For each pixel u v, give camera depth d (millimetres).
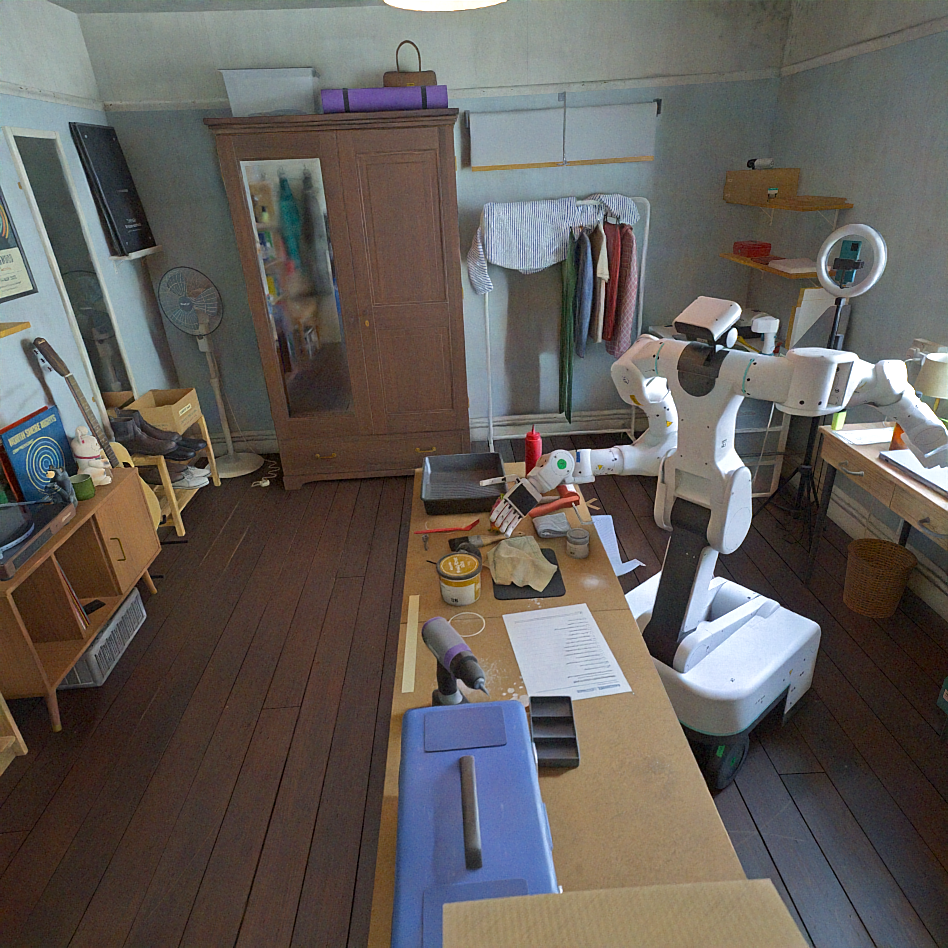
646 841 1033
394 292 3448
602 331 3909
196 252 3892
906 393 1662
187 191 3749
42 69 3063
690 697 1822
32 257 2871
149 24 3414
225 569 3160
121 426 3242
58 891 1782
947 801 1896
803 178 3437
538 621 1528
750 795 1926
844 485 3214
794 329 3068
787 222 3612
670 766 1154
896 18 2726
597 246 3614
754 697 1823
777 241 3728
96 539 2503
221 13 3403
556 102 3628
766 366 1475
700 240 3977
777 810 1881
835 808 1882
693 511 1789
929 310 2597
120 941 1657
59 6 3247
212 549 3337
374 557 3189
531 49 3518
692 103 3660
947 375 2288
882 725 2140
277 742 2182
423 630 1231
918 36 2599
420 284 3435
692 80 3605
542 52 3526
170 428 3507
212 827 1917
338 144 3135
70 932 1686
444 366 3640
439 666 1228
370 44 3480
